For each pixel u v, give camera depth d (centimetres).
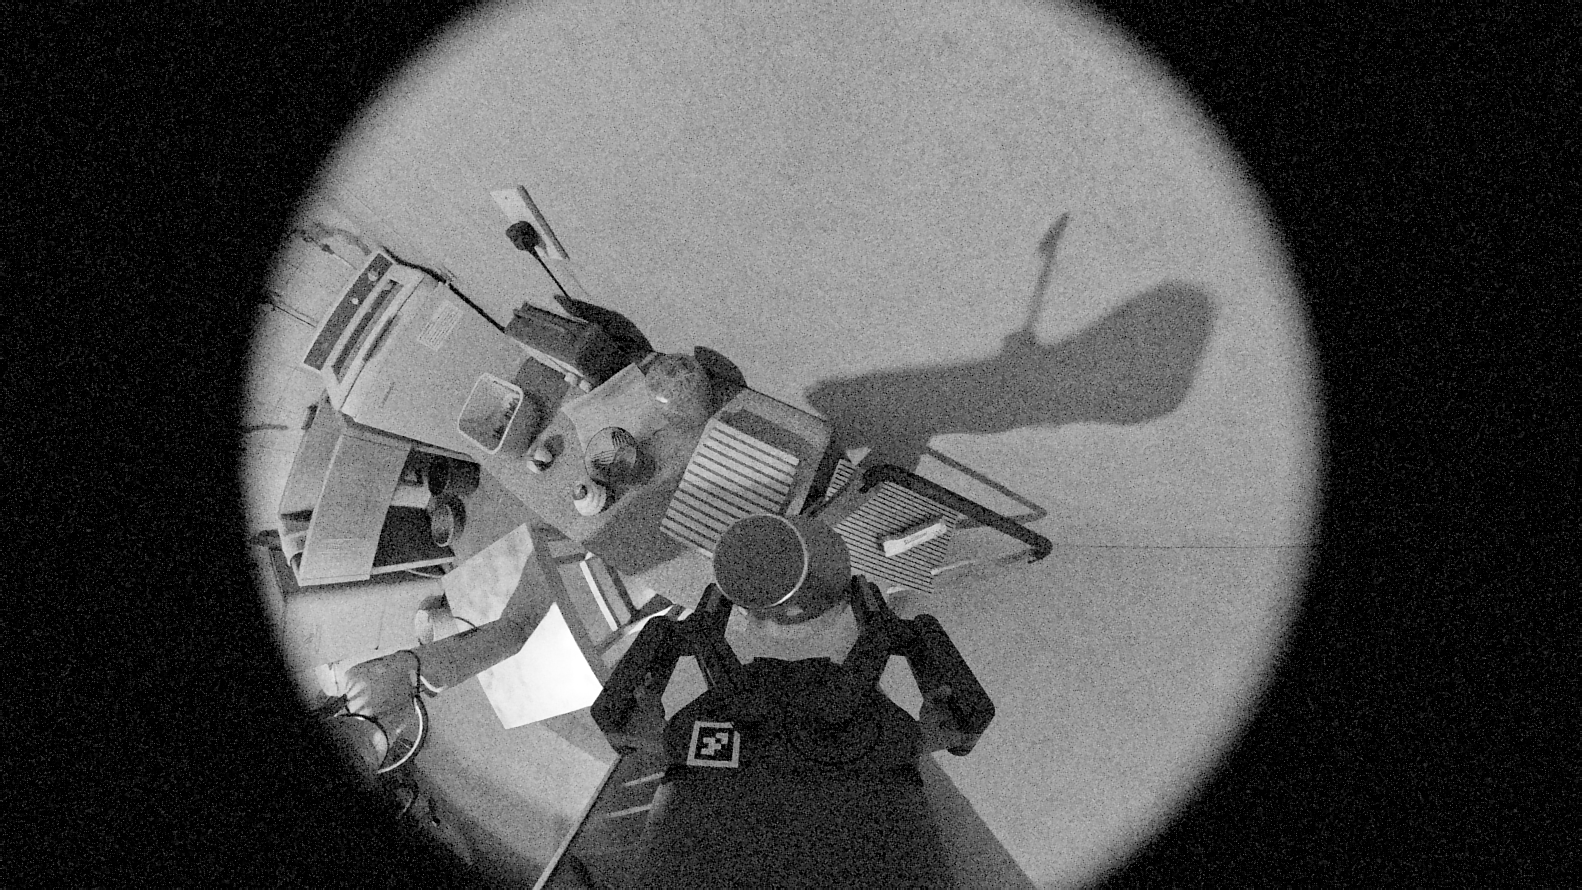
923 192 11.4
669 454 45.9
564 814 67.1
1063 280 11.1
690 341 41.8
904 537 58.2
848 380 34.8
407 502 92.5
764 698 6.7
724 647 9.1
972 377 23.7
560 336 35.4
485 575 41.5
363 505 47.0
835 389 38.3
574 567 113.0
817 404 45.2
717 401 48.8
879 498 65.0
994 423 28.0
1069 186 6.8
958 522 76.4
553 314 36.4
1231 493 11.0
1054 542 53.9
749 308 29.0
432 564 85.9
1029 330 15.7
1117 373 13.3
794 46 6.1
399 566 65.4
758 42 6.1
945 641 9.0
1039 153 6.4
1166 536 24.2
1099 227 7.4
